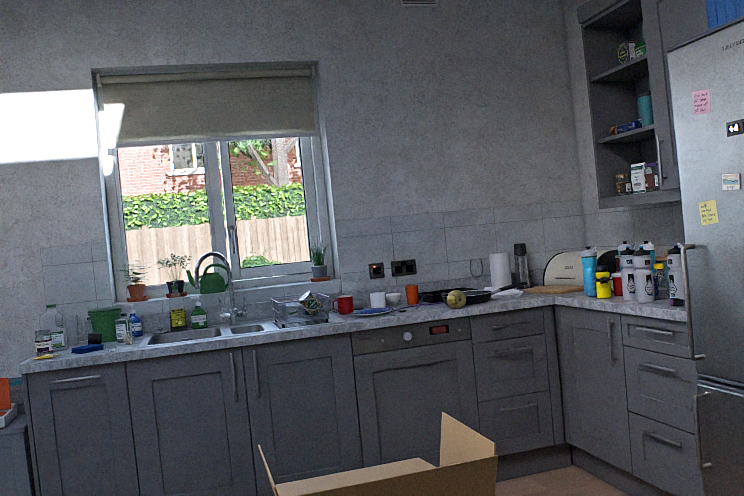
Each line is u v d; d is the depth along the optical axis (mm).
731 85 1958
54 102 3257
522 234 3906
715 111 2032
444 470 1222
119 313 3166
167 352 2802
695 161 2139
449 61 3808
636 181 3207
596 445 3058
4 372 3182
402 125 3729
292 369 2965
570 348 3209
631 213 3561
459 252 3800
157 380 2813
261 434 2918
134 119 3458
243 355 2902
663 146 2801
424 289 3730
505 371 3239
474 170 3839
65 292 3254
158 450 2803
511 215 3888
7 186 3196
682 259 2170
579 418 3187
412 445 3111
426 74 3770
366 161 3672
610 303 2824
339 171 3632
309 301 3194
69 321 3257
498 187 3877
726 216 2032
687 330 2177
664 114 2774
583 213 4011
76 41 3286
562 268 3721
